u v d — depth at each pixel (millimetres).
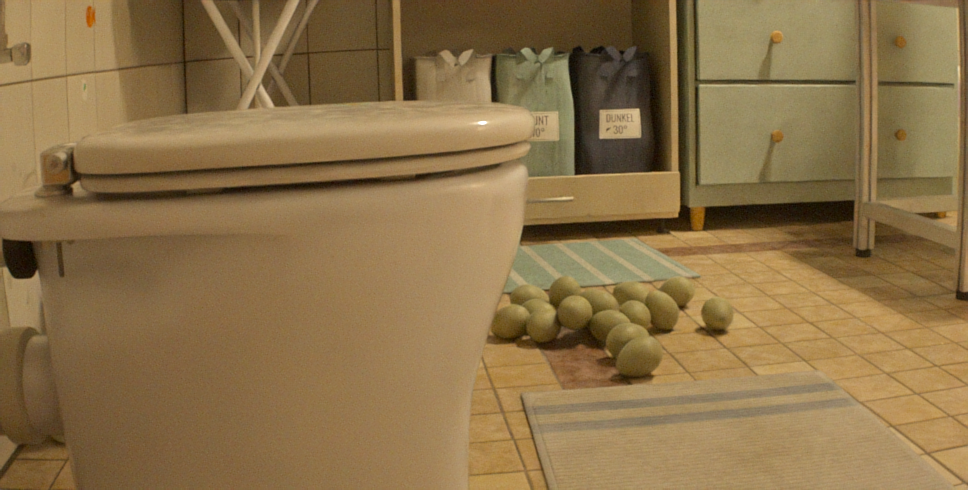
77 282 909
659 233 2686
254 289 856
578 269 2268
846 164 2695
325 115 913
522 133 931
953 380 1457
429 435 982
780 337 1731
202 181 809
